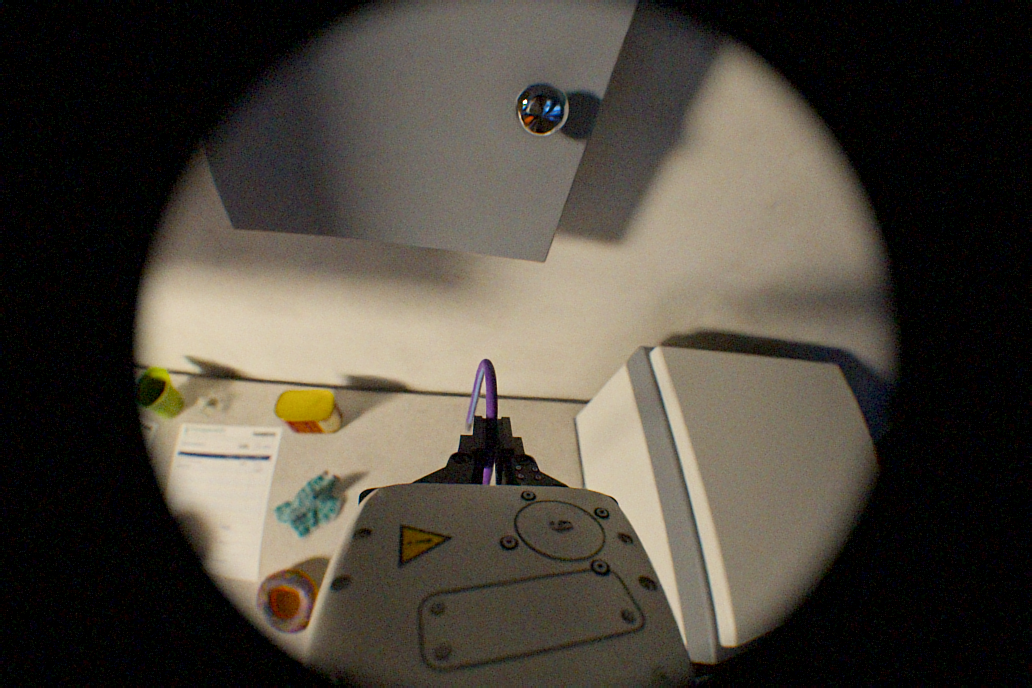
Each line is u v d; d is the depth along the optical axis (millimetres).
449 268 450
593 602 78
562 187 264
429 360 639
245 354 596
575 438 734
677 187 360
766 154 322
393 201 267
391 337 573
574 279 476
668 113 293
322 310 506
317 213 270
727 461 392
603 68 193
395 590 76
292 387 662
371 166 241
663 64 257
